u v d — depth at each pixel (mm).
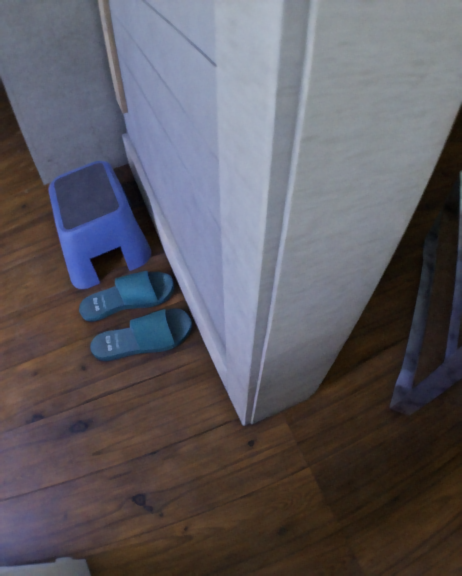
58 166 1249
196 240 730
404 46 201
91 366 995
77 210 1001
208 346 978
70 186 1051
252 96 235
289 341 548
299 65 199
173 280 1128
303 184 285
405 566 734
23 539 751
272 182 277
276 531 796
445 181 1376
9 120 1612
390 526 790
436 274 951
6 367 983
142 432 912
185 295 1056
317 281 430
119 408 941
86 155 1270
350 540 778
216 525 804
